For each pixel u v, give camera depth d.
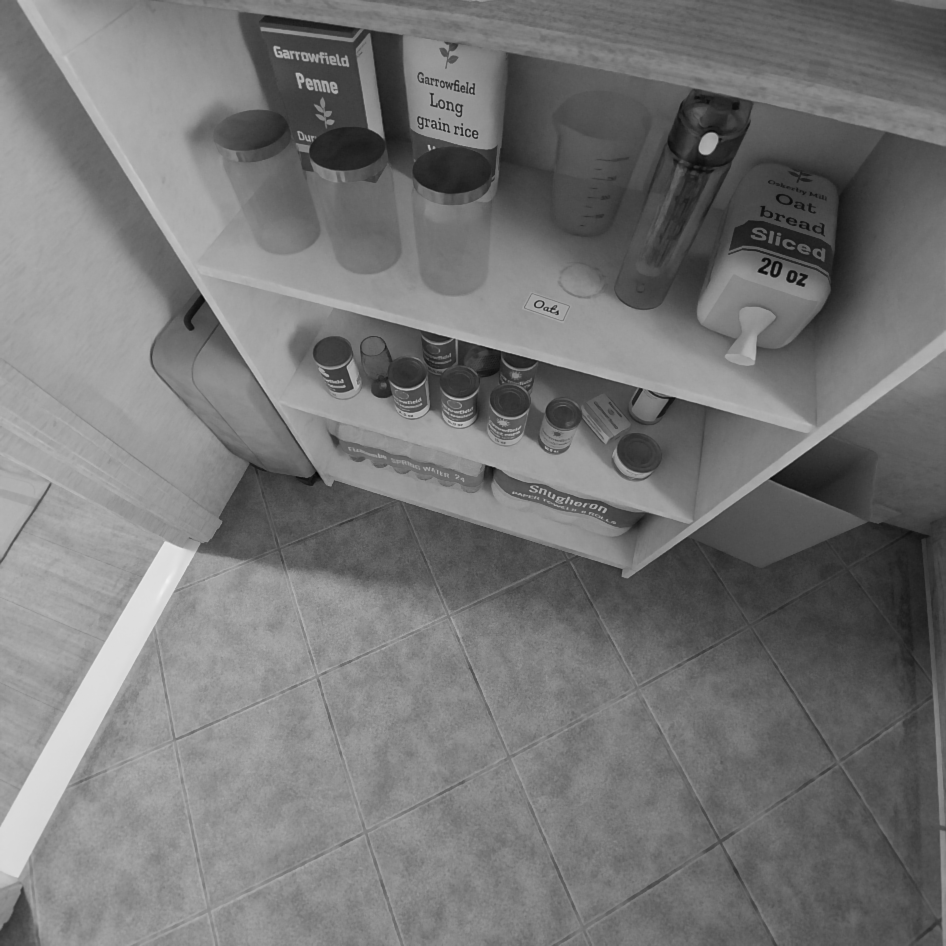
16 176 0.635
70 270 0.749
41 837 1.008
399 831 1.034
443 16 0.327
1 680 1.144
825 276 0.522
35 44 0.604
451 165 0.531
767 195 0.577
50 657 1.171
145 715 1.121
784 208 0.566
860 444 1.121
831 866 1.011
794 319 0.545
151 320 0.932
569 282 0.661
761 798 1.069
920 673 1.188
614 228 0.712
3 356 0.689
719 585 1.282
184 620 1.219
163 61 0.527
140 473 0.995
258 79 0.673
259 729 1.115
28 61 0.603
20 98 0.609
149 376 0.968
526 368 0.892
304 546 1.310
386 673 1.175
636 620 1.240
